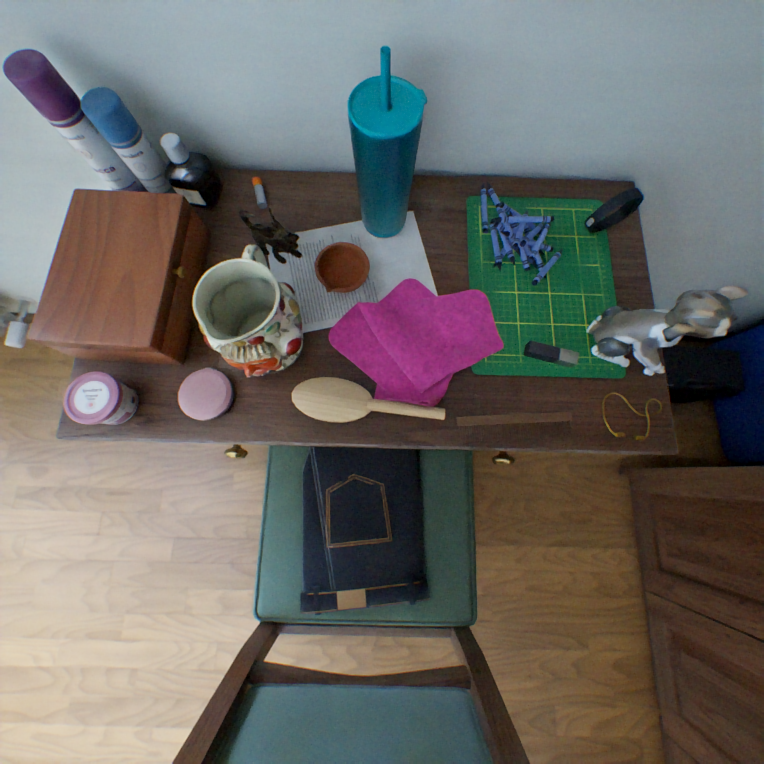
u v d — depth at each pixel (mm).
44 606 1139
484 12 425
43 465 1239
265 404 542
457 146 599
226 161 639
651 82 495
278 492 790
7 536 1185
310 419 537
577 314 578
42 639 1118
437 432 535
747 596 795
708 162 616
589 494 1238
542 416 539
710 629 872
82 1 424
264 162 639
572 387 554
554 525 1214
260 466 1247
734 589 824
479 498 1231
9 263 981
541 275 570
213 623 1134
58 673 1098
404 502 764
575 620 1148
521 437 534
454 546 764
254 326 564
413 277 593
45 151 628
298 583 746
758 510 775
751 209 720
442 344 560
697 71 480
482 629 1139
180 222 521
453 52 466
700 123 550
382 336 552
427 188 635
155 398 542
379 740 488
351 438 531
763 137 569
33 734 1061
